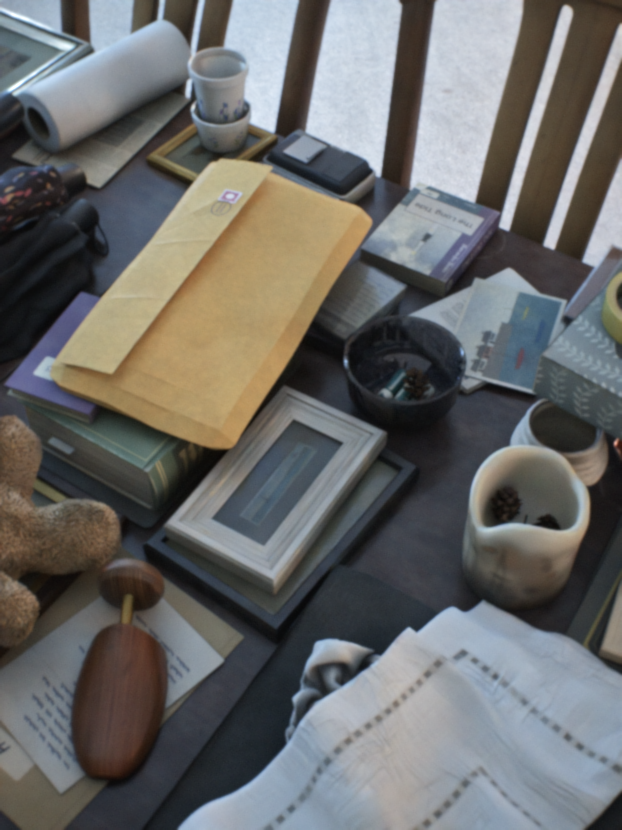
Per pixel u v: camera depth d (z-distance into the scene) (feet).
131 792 2.919
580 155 8.735
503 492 3.184
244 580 3.290
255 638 3.211
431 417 3.749
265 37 9.851
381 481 3.525
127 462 3.375
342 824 2.713
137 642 3.061
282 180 4.108
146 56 4.700
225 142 4.601
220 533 3.300
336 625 3.138
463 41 9.799
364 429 3.545
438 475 3.590
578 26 4.060
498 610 3.252
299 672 3.051
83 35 5.355
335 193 4.408
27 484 3.326
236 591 3.241
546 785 2.795
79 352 3.456
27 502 3.229
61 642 3.191
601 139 4.156
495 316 4.024
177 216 3.893
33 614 3.041
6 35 5.064
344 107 9.161
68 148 4.690
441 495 3.539
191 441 3.353
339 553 3.320
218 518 3.360
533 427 3.496
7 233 4.366
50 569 3.208
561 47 9.733
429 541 3.426
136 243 4.325
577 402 3.302
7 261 3.992
